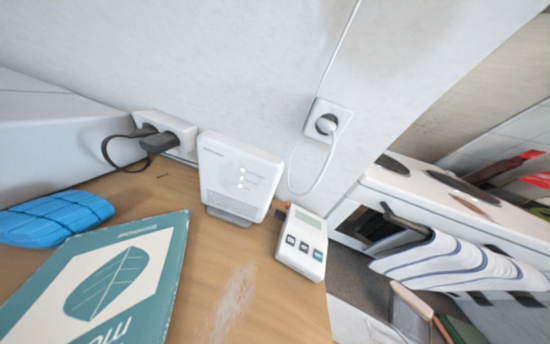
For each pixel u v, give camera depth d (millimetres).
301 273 257
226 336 190
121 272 192
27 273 202
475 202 441
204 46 236
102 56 286
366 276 498
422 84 209
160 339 167
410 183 416
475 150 666
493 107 587
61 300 175
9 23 294
